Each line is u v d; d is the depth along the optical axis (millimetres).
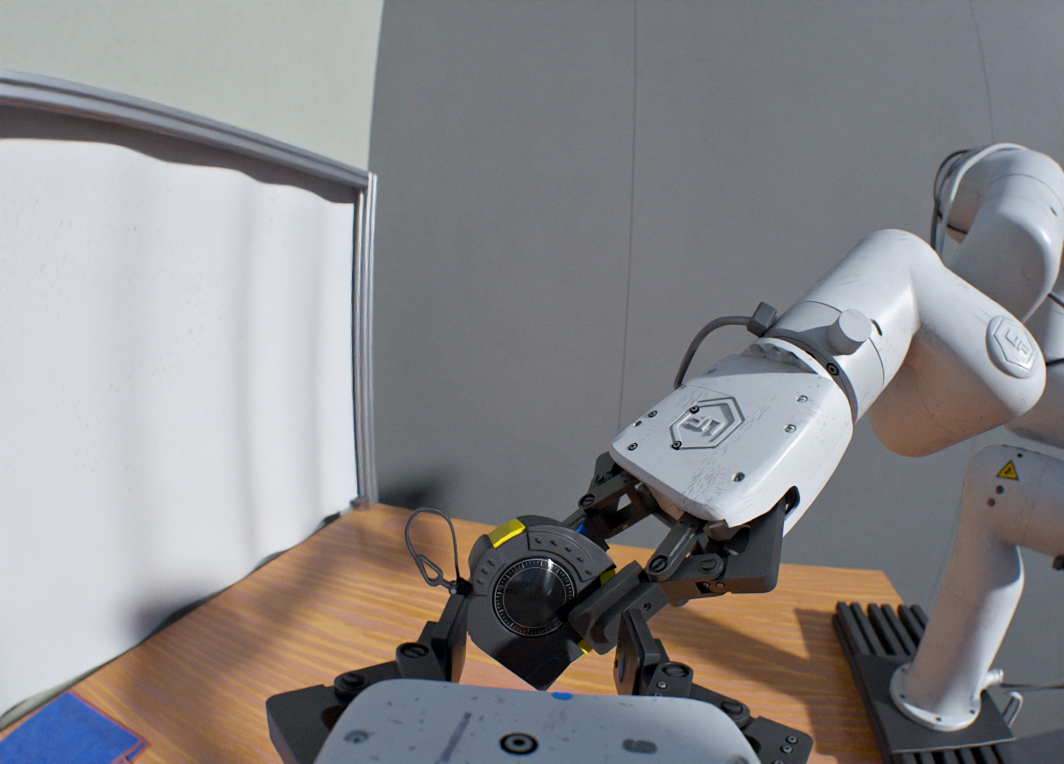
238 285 709
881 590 756
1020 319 287
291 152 727
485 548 219
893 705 436
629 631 169
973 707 385
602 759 88
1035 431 360
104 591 493
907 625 601
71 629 441
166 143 536
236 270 699
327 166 822
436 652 151
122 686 450
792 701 525
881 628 595
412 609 723
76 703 390
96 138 426
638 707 112
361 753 85
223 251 666
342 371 1021
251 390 775
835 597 751
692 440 241
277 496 842
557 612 219
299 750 99
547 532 221
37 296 399
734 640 660
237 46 751
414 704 106
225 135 591
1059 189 259
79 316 454
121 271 506
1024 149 302
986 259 287
